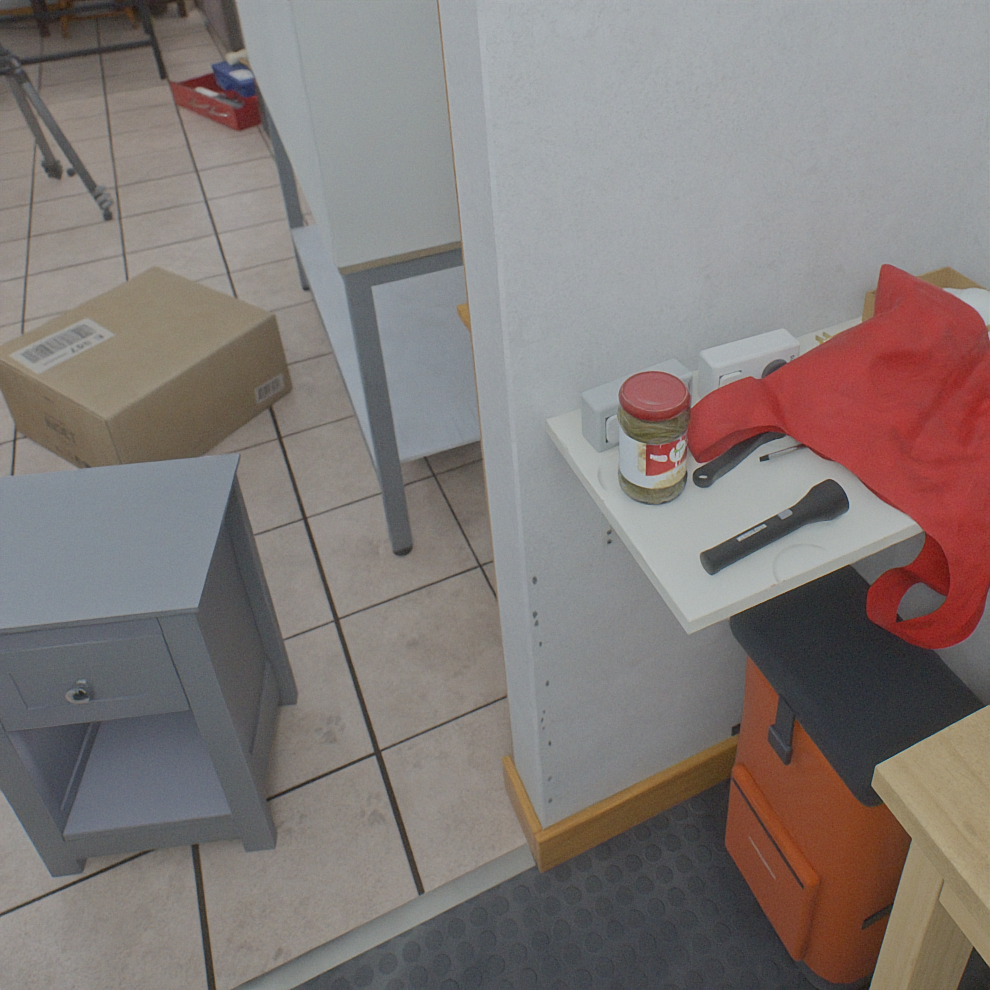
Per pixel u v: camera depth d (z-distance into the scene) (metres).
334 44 1.476
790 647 1.165
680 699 1.455
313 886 1.482
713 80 0.949
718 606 0.829
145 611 1.217
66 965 1.399
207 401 2.346
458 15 0.864
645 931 1.410
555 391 1.050
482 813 1.571
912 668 1.133
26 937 1.434
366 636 1.886
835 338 1.053
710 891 1.454
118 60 5.335
